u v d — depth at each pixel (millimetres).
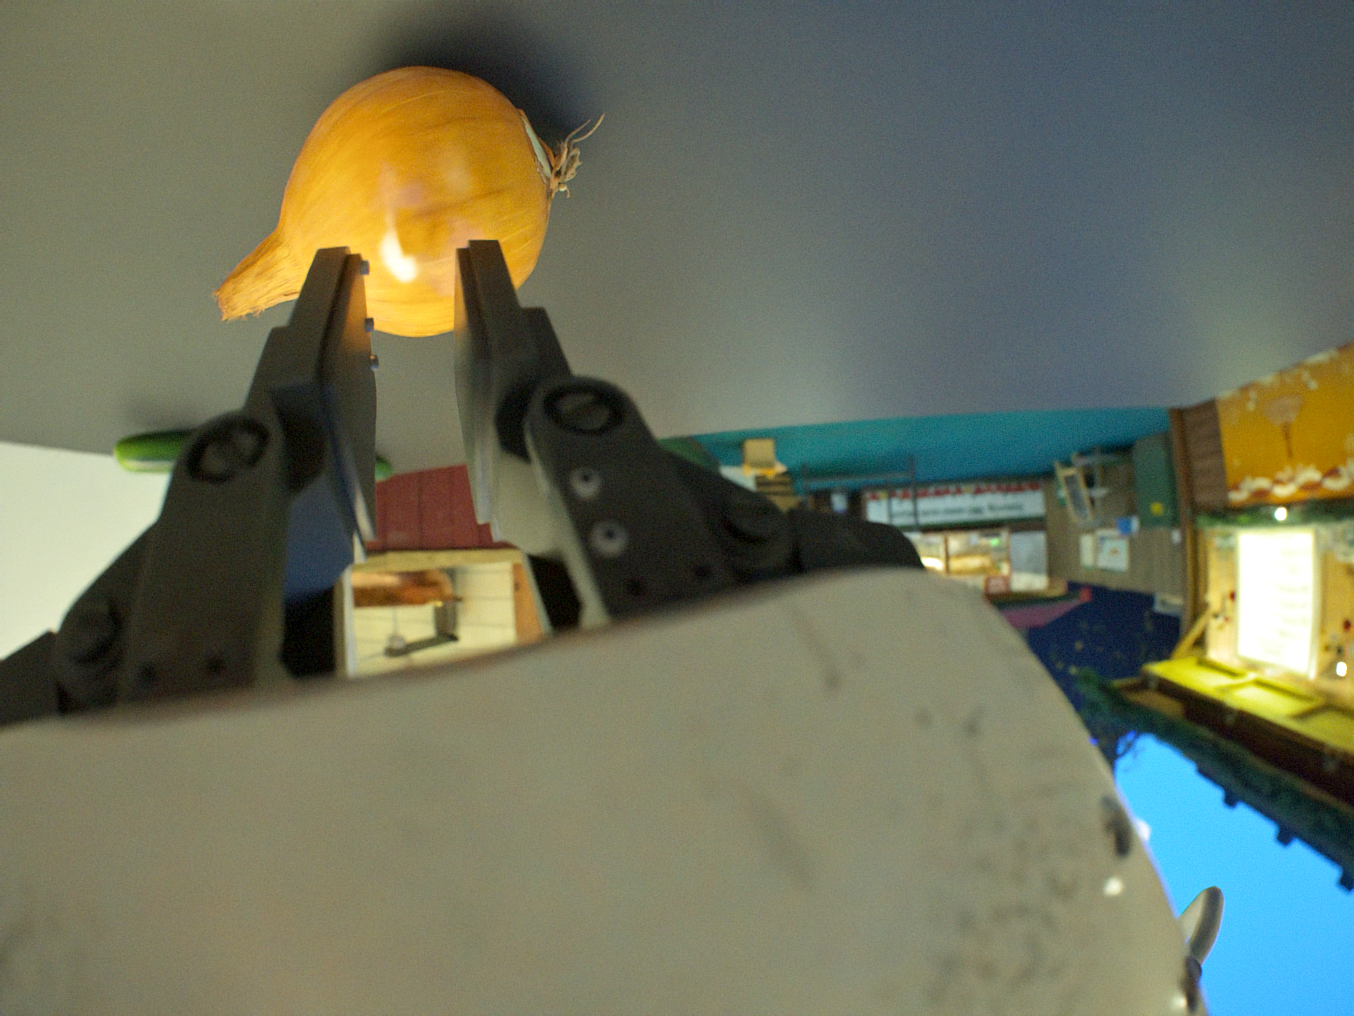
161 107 68
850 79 110
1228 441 2073
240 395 303
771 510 57
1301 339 207
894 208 174
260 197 123
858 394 449
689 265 222
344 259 59
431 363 312
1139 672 10401
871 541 64
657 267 223
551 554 63
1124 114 96
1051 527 7342
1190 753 1610
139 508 418
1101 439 4363
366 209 80
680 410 488
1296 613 1568
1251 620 1960
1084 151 119
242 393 300
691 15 90
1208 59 61
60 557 306
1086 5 64
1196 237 146
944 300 253
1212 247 149
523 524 61
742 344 325
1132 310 233
